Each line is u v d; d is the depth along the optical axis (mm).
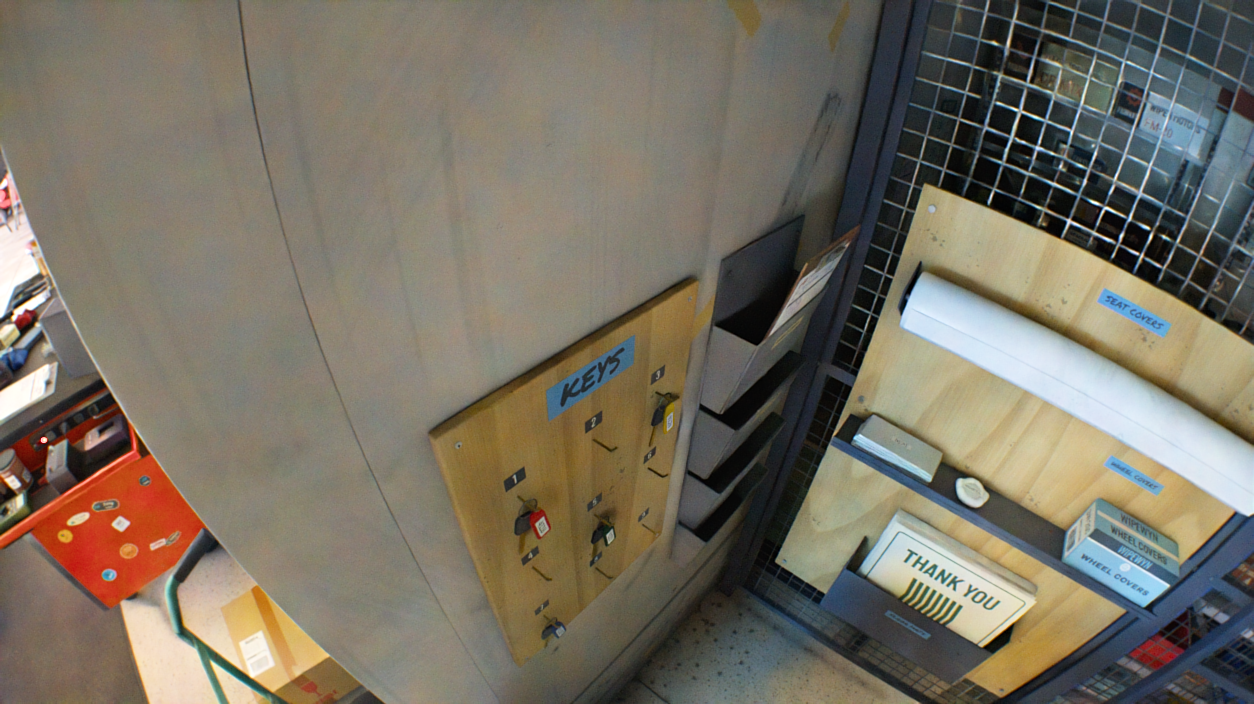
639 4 397
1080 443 842
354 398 358
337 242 297
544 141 397
